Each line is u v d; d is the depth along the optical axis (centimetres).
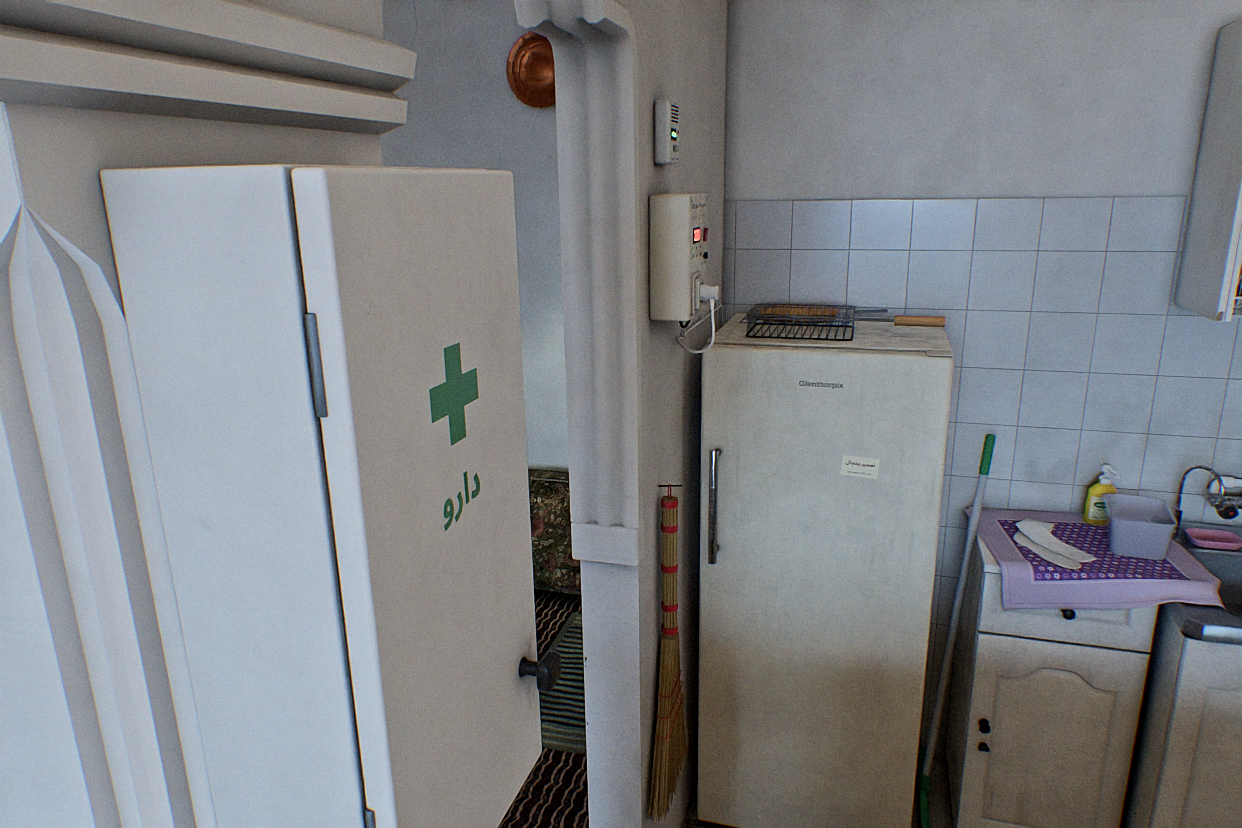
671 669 195.9
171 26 41.0
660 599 197.5
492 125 364.6
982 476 221.8
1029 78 215.5
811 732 221.4
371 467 41.5
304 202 37.1
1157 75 207.4
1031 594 207.0
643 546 175.3
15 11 34.3
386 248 41.6
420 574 46.9
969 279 231.6
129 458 44.0
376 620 42.8
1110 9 206.6
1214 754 193.3
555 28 139.3
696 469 230.2
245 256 38.6
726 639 221.3
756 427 203.4
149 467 44.1
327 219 37.1
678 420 204.1
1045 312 228.3
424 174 44.6
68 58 36.5
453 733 52.1
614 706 186.6
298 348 39.1
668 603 193.6
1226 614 189.7
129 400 43.1
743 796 233.0
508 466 57.6
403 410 44.1
